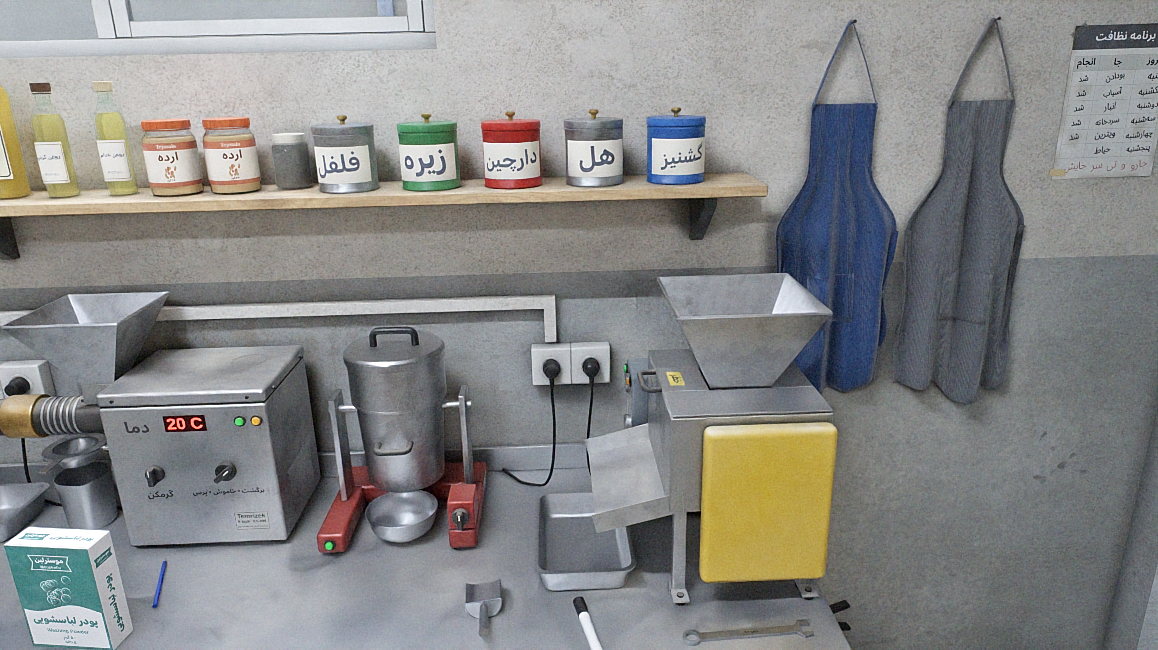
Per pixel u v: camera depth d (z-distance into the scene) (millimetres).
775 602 1322
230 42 1577
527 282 1649
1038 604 1963
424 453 1507
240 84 1504
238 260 1610
